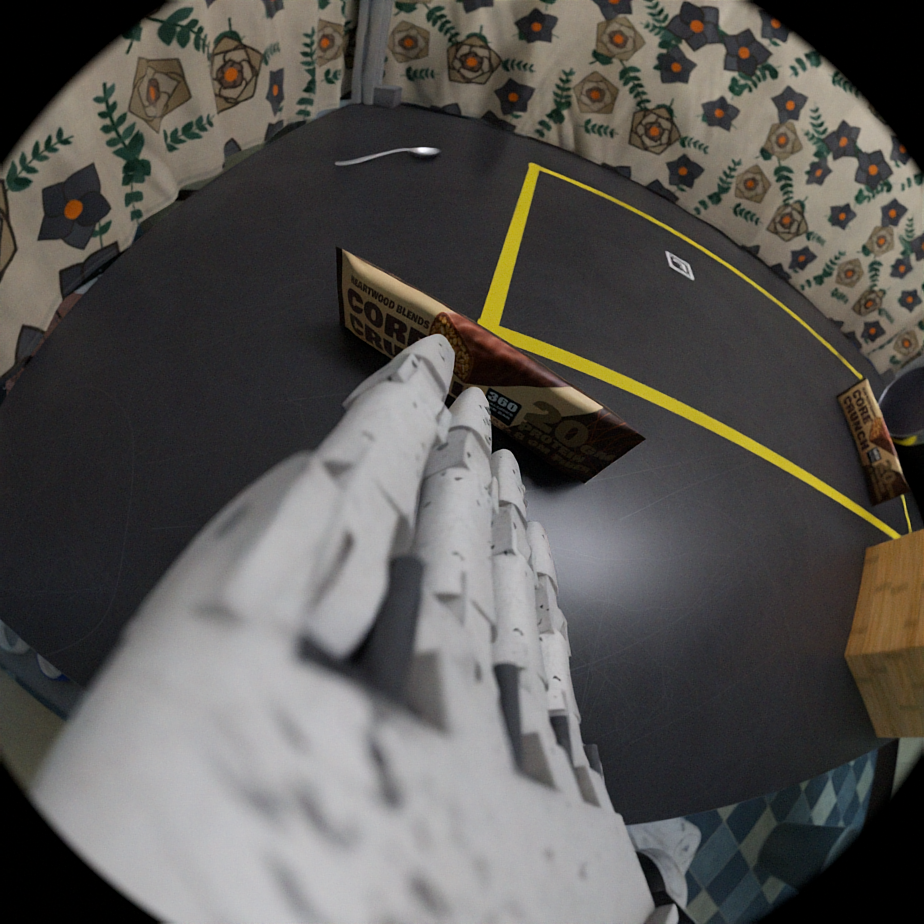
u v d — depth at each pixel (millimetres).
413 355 64
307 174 301
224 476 170
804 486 275
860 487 316
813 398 355
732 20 197
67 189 134
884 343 522
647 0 226
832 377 414
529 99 424
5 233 104
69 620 117
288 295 226
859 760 814
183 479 163
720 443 261
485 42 353
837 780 764
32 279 144
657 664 177
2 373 141
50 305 171
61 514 135
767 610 208
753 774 153
